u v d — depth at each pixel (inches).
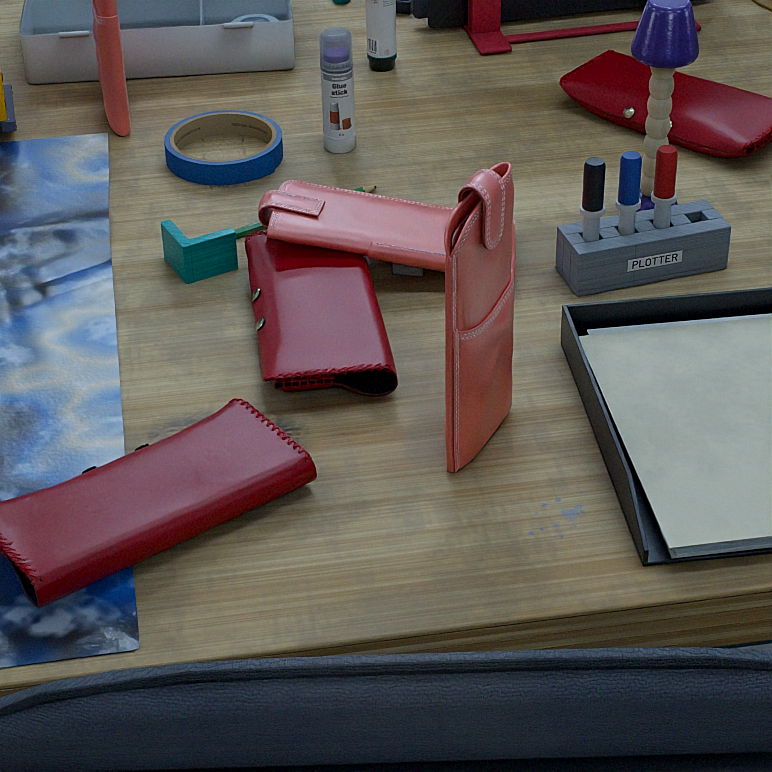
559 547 38.97
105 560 37.65
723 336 44.46
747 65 58.53
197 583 38.26
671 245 47.21
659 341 44.34
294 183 48.97
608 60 56.86
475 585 38.02
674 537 38.21
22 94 57.89
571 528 39.49
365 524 39.75
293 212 47.57
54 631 37.07
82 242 49.96
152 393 44.04
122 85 54.42
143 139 55.13
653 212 48.15
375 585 38.09
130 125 55.93
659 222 47.45
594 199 46.26
